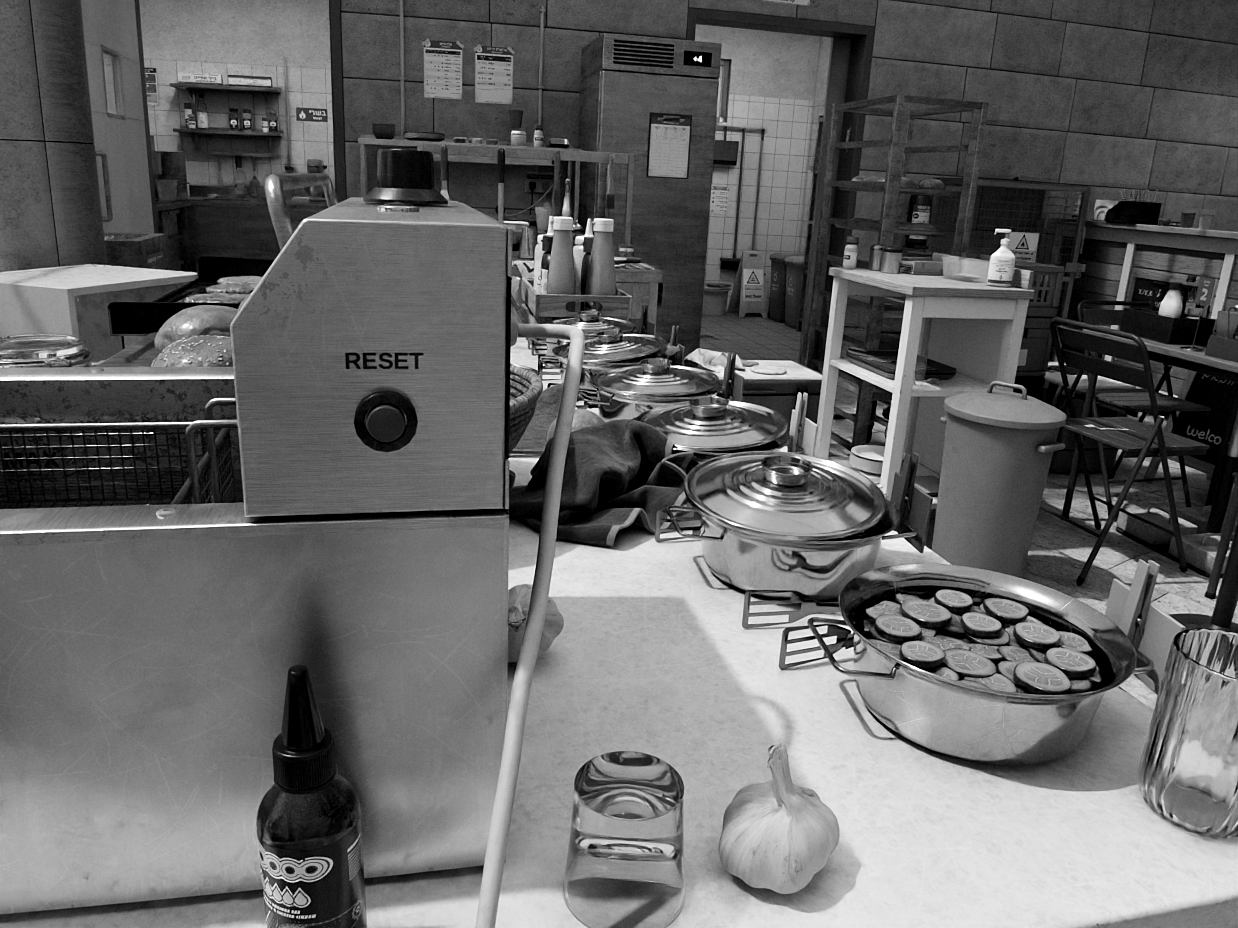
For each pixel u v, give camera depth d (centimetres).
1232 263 469.2
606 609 72.3
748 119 831.8
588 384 139.2
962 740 53.3
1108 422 313.5
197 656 37.4
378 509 37.2
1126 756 55.8
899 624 59.7
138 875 39.9
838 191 577.2
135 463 61.4
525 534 86.7
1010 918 42.6
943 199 578.4
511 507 88.5
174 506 37.4
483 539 38.6
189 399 61.5
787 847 41.9
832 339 339.1
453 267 34.9
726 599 75.1
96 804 38.5
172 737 38.2
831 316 338.7
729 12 513.9
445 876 43.7
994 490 267.4
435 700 40.5
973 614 61.6
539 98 503.9
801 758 54.4
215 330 86.5
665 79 455.4
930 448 348.1
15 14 260.0
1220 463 356.0
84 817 38.5
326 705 39.4
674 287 489.6
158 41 725.9
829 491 76.5
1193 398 385.6
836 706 60.1
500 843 36.8
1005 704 51.4
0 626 35.2
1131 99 586.2
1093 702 53.1
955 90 558.0
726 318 839.3
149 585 36.1
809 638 64.5
